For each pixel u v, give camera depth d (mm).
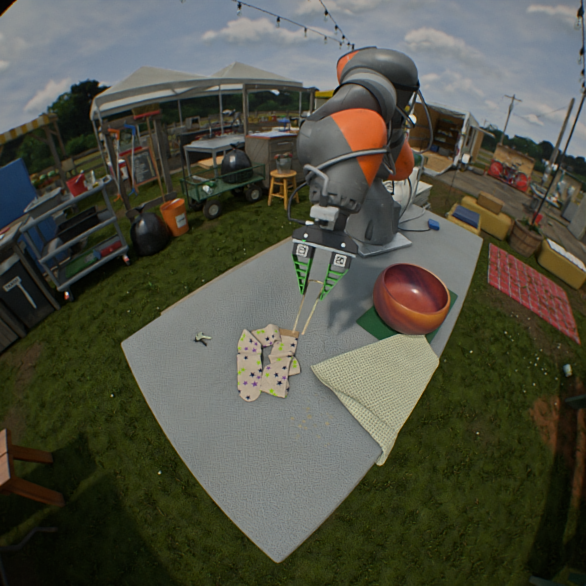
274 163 2945
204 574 548
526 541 507
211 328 682
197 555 612
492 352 1475
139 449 947
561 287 2192
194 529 707
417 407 1219
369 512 817
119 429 999
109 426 996
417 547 653
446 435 1076
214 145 2914
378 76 341
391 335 684
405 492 875
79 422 957
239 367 594
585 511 464
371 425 486
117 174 1875
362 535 733
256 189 2975
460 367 1399
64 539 443
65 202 1247
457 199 4073
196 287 1872
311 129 337
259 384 564
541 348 1471
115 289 1824
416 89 430
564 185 6102
